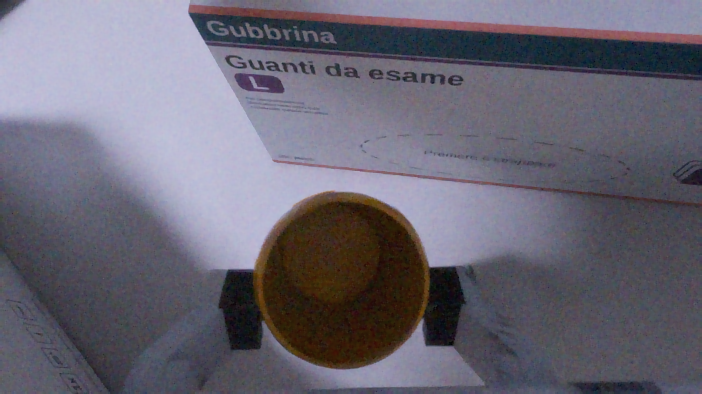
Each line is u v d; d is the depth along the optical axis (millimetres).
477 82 190
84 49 336
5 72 335
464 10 167
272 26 177
